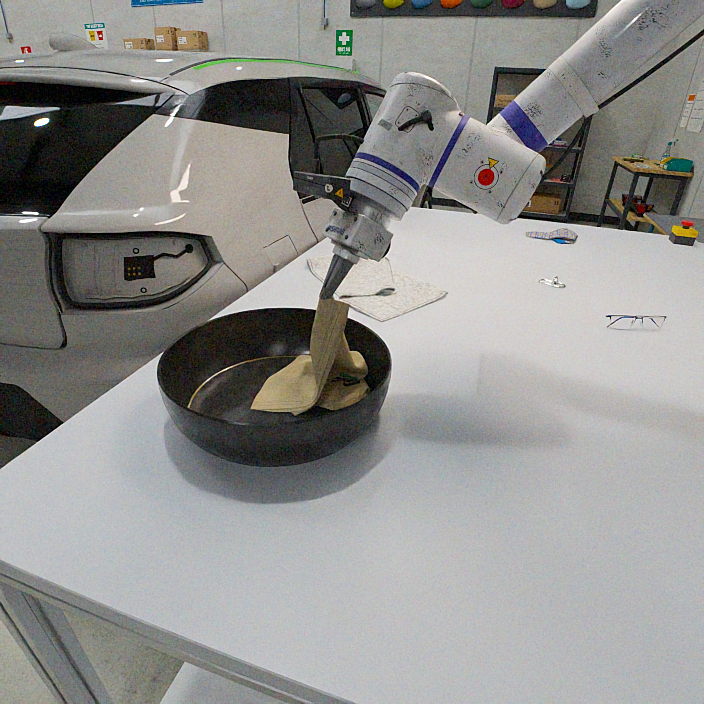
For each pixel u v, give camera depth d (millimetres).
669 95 4902
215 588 430
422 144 572
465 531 498
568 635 400
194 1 6341
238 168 1347
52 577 431
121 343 1164
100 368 1180
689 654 385
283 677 365
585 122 651
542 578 449
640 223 5204
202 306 1201
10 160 3760
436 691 358
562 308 1059
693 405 725
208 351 747
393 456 601
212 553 463
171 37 6431
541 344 895
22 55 1493
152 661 1185
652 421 684
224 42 6487
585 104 623
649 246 1587
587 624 409
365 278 1136
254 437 518
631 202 4433
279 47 6291
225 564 453
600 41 582
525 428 661
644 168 3993
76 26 7072
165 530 485
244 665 375
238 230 1317
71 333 1144
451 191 605
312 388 704
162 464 572
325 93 2031
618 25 569
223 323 757
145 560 452
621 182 5739
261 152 1445
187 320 1196
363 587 437
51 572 435
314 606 418
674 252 1533
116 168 1117
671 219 2749
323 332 649
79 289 1133
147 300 1147
